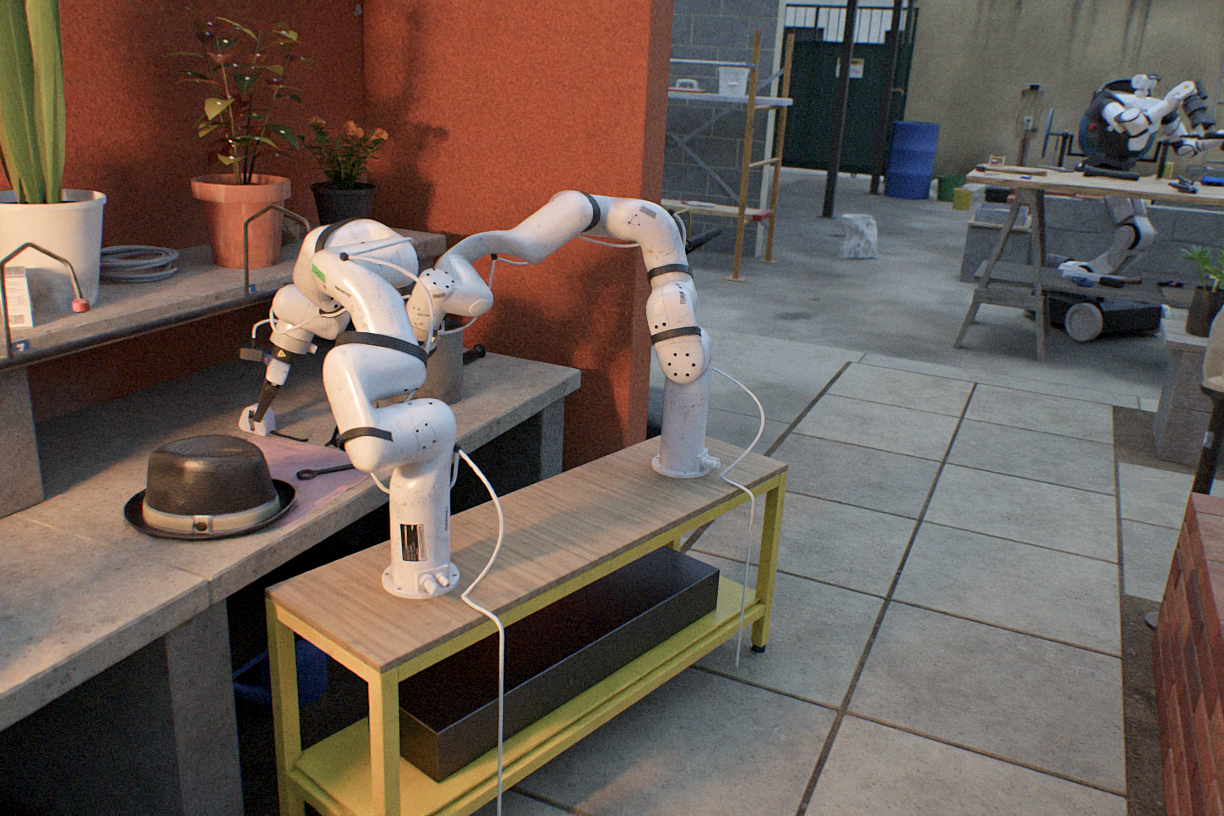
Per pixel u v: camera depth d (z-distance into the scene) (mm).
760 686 2250
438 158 2751
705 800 1889
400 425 1509
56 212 1692
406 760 1732
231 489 1638
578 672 1911
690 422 2098
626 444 2756
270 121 2496
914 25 11644
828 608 2578
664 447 2139
